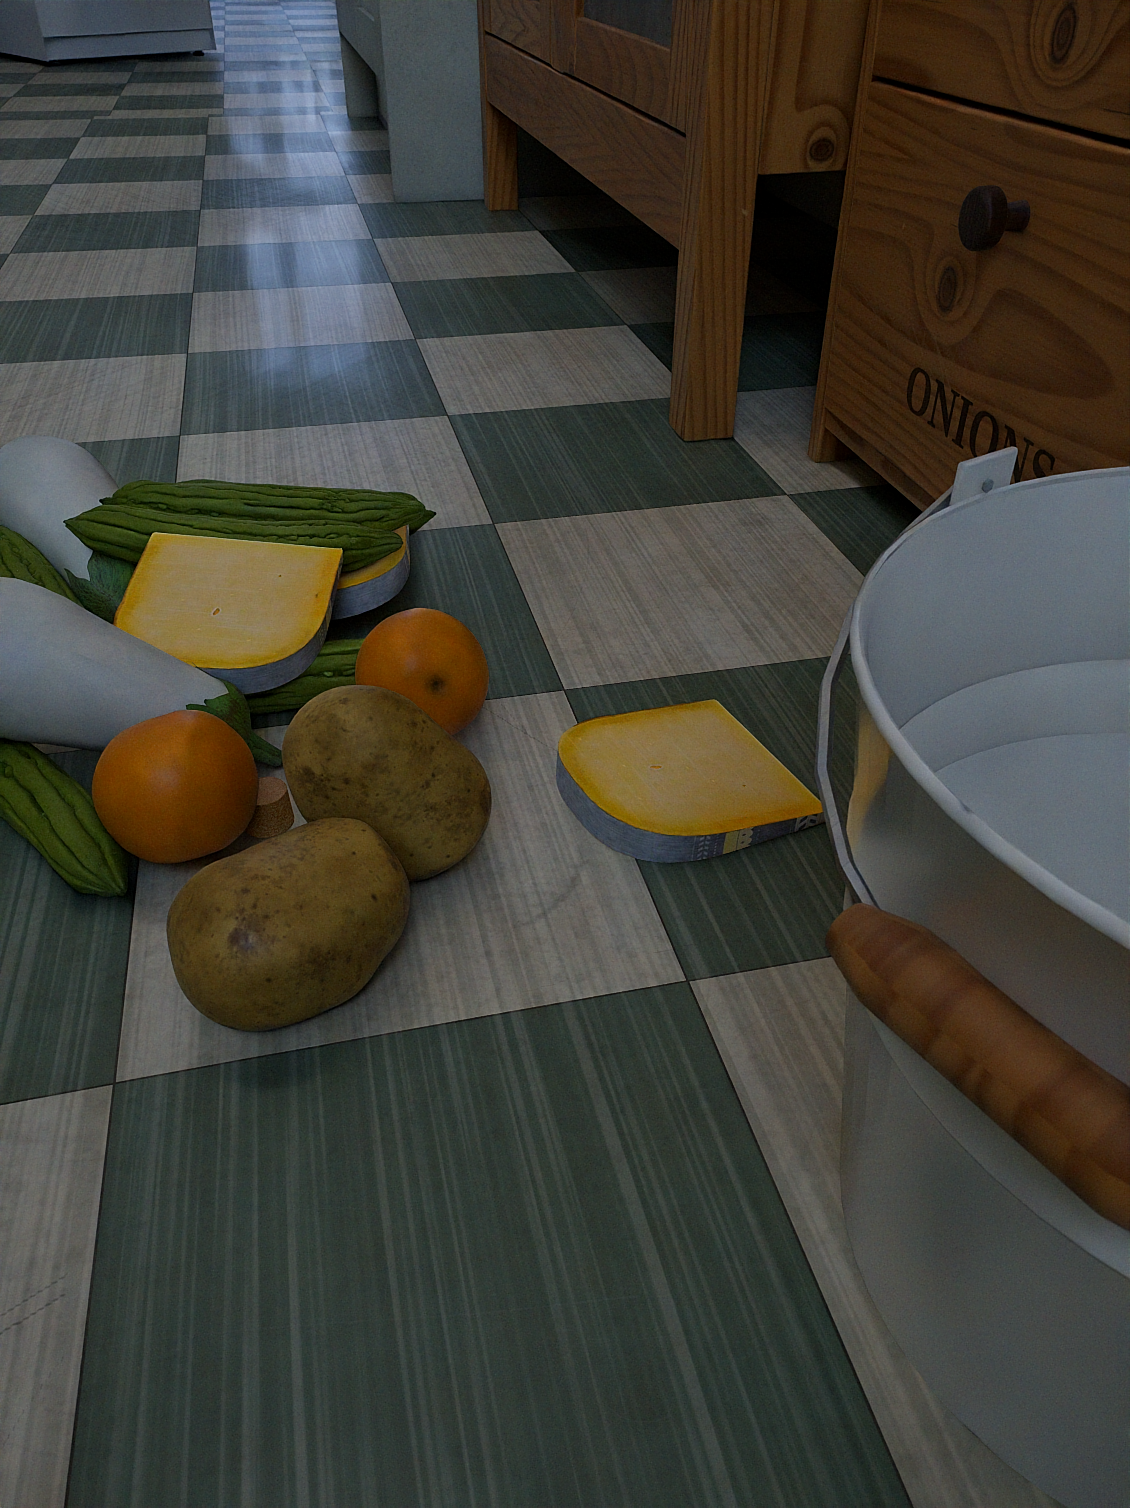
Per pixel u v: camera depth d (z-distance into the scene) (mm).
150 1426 344
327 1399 350
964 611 364
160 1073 447
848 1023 350
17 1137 424
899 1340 361
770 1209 400
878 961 250
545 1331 366
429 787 498
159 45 3278
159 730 502
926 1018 240
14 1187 408
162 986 483
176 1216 398
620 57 1017
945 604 356
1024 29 622
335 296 1342
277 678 613
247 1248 389
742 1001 475
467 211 1715
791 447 967
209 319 1265
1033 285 636
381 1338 364
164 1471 335
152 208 1718
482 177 1764
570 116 1205
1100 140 580
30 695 533
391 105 1684
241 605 633
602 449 965
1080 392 609
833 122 862
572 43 1158
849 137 871
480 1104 435
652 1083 442
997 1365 312
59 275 1407
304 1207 401
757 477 916
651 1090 440
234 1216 398
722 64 818
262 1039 460
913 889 262
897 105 748
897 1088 304
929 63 711
